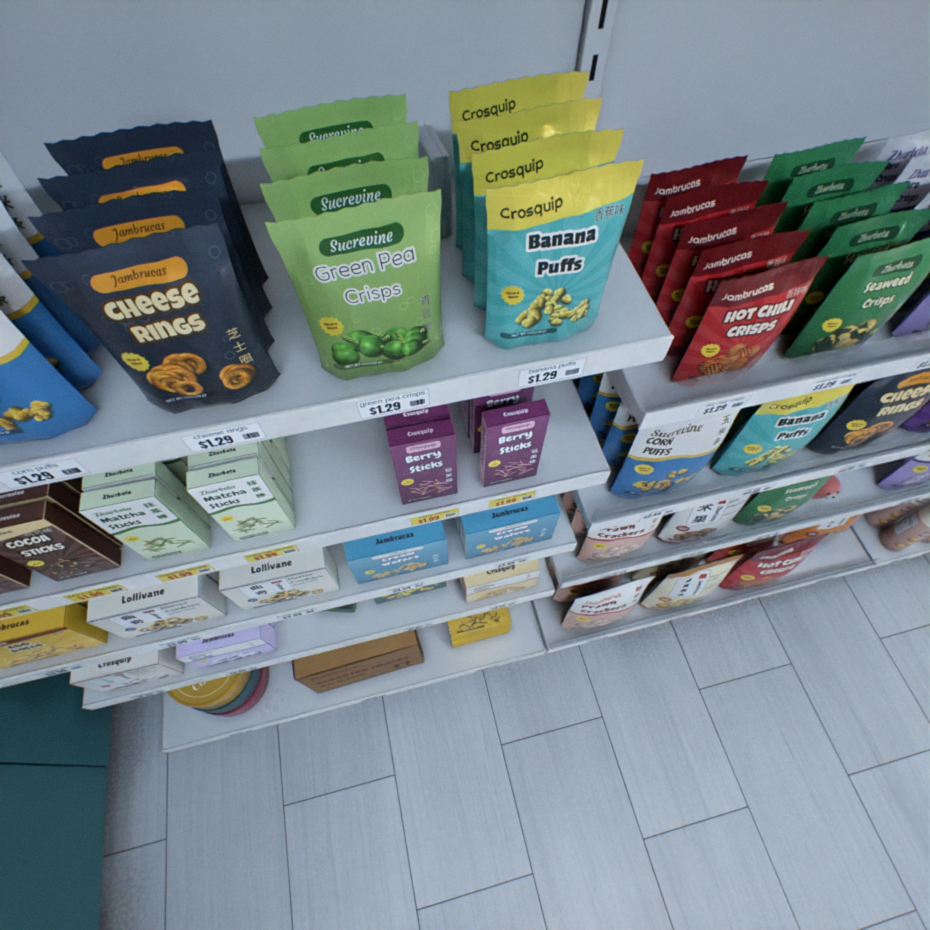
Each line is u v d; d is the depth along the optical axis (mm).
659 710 1642
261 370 499
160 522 658
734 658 1715
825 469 1033
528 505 953
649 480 931
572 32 590
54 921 1183
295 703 1517
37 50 496
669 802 1529
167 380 470
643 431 822
